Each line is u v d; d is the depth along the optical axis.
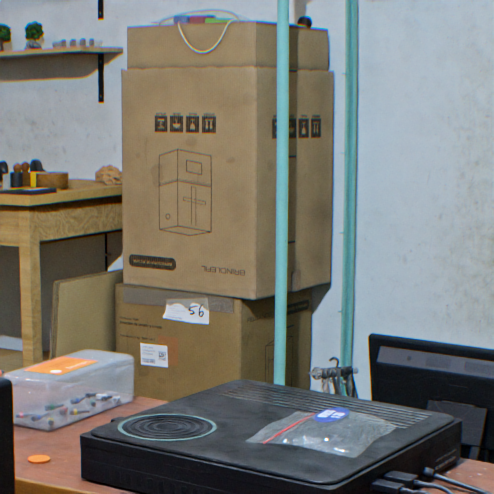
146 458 1.200
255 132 3.165
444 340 3.481
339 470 1.119
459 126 3.264
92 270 4.229
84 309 3.537
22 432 1.439
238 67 3.140
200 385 3.515
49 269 4.351
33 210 3.519
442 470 1.292
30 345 3.641
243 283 3.321
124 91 3.398
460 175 3.306
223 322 3.410
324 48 3.378
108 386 3.739
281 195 3.156
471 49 3.172
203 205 3.335
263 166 3.217
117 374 3.692
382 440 1.214
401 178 3.422
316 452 1.174
